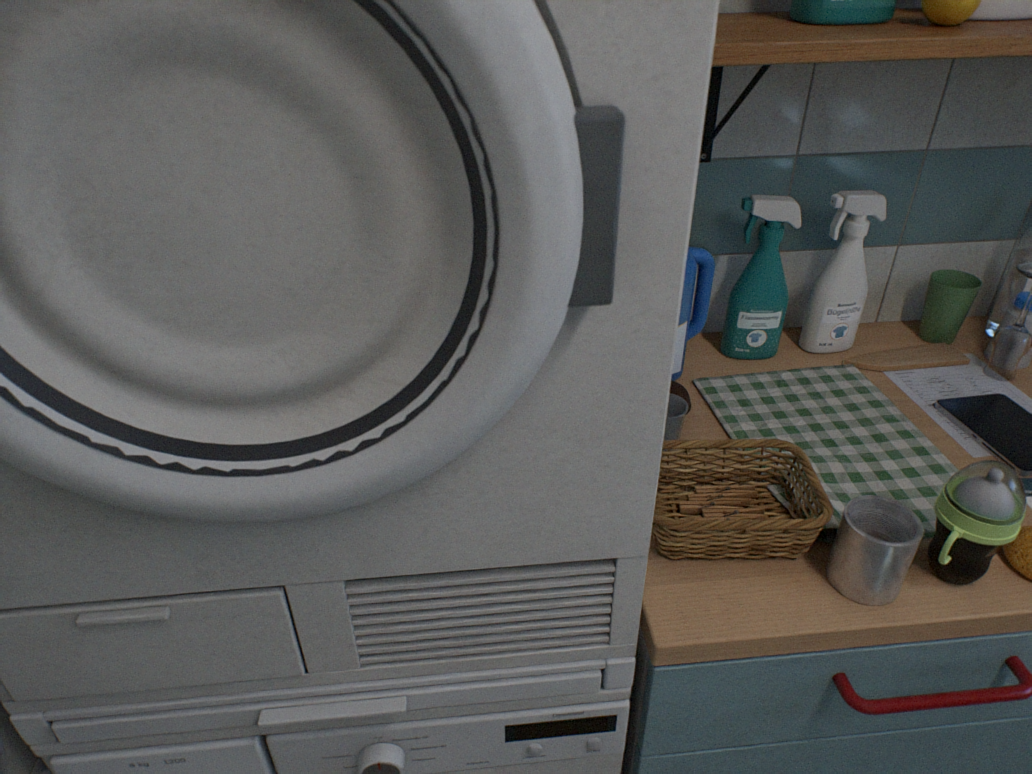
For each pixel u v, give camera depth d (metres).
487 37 0.363
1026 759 0.910
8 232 0.423
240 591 0.630
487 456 0.571
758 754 0.841
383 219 0.444
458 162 0.422
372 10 0.371
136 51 0.382
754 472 0.886
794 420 1.009
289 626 0.653
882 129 1.068
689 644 0.718
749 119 1.041
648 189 0.464
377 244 0.453
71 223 0.432
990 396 1.049
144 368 0.480
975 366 1.129
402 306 0.476
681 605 0.755
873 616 0.741
